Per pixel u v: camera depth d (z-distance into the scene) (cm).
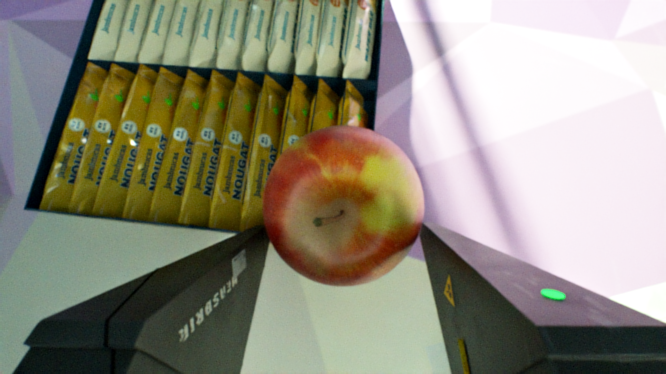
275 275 23.9
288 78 24.5
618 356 5.1
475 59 27.4
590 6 28.1
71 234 25.3
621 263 23.0
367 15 25.3
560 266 23.2
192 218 22.5
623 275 22.8
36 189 22.5
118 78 24.9
